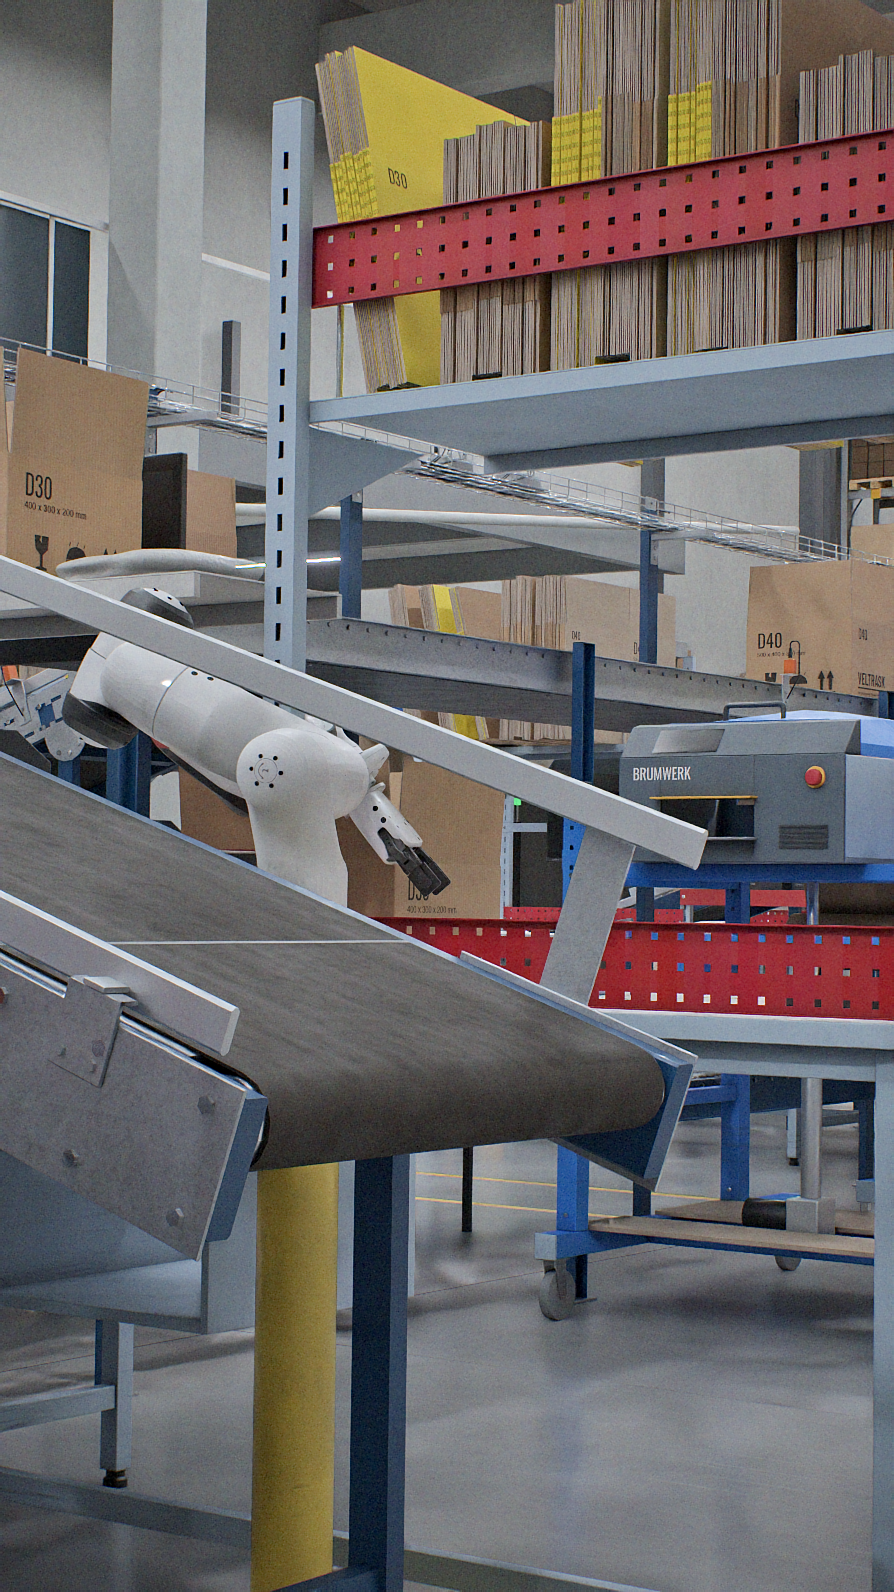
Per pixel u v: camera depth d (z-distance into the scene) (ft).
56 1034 7.190
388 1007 8.170
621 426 12.587
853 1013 10.428
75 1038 7.149
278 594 12.154
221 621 12.931
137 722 11.042
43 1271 14.419
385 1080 7.421
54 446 12.754
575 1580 11.147
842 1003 10.461
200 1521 12.315
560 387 11.313
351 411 11.965
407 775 12.996
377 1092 7.355
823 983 10.509
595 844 8.923
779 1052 10.664
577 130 11.383
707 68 11.023
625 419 12.404
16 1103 7.287
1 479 12.512
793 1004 10.583
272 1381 10.672
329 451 12.337
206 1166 6.883
